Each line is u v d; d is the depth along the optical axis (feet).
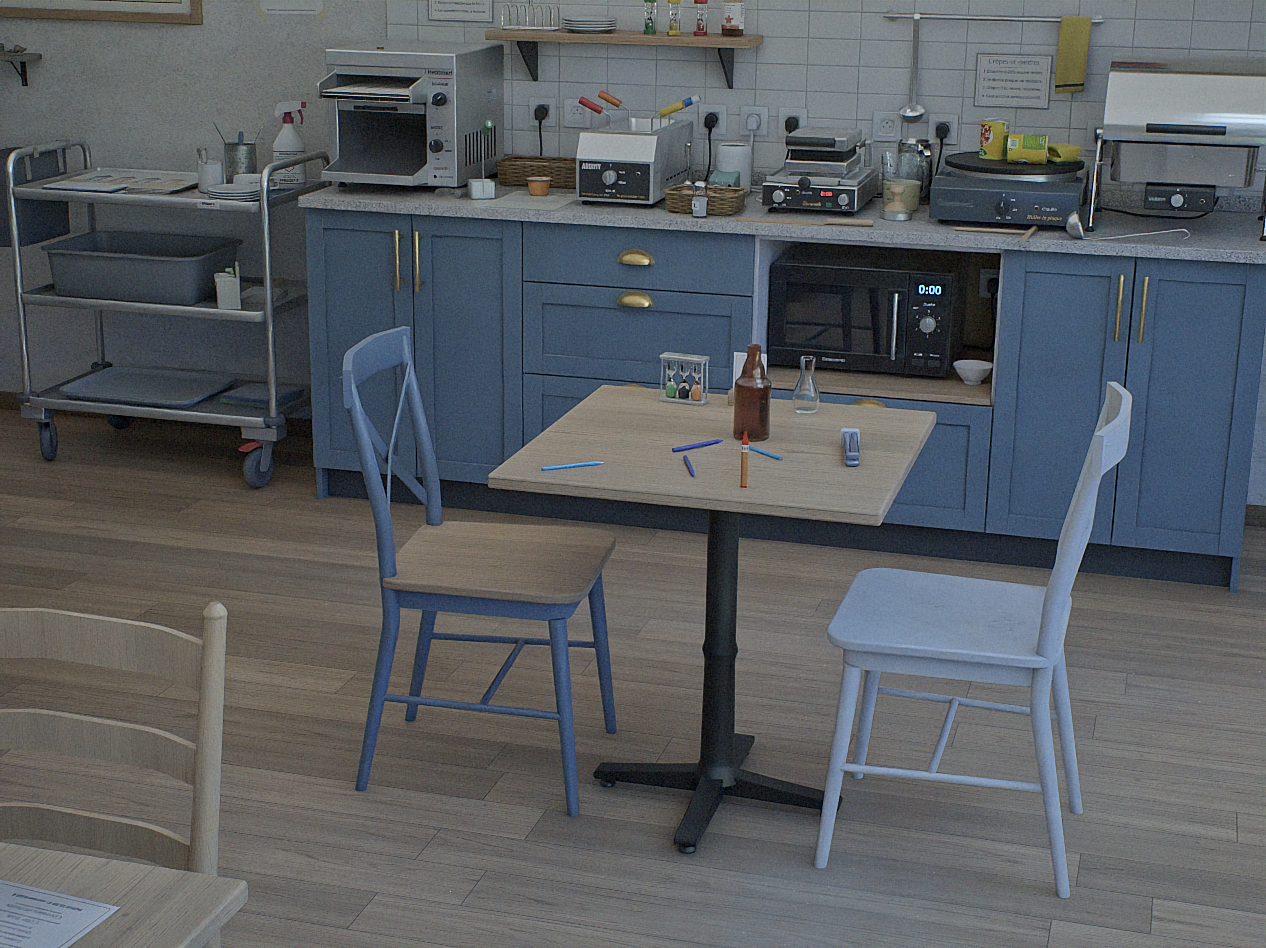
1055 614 11.153
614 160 17.442
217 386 20.333
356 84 18.551
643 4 18.775
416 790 12.857
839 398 17.148
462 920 11.248
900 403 17.006
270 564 17.112
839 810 12.650
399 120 19.427
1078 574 17.109
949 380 17.396
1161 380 16.351
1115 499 17.937
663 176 17.714
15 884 6.630
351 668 14.853
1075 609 16.269
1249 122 15.939
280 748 13.462
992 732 13.859
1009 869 11.917
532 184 18.112
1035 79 17.931
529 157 19.148
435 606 12.414
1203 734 13.876
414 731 13.756
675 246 17.192
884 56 18.271
